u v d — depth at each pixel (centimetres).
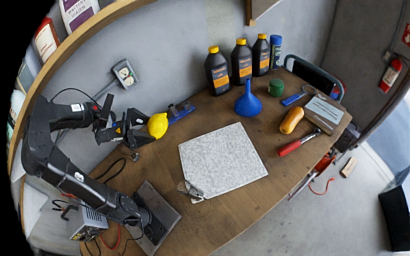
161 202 37.7
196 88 62.8
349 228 97.6
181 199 39.8
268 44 55.7
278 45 59.1
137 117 40.4
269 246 100.4
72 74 19.0
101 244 28.3
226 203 39.0
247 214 37.1
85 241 24.1
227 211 37.8
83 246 24.8
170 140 51.2
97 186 19.0
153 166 45.8
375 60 69.3
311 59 106.8
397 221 71.5
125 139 34.6
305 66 66.7
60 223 31.4
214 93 59.9
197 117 56.3
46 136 7.2
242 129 51.5
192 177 43.0
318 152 45.6
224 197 39.9
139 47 32.8
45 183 19.6
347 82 109.8
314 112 52.3
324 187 122.9
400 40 34.8
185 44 43.4
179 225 35.7
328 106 54.0
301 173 42.3
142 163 46.6
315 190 122.5
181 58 46.9
